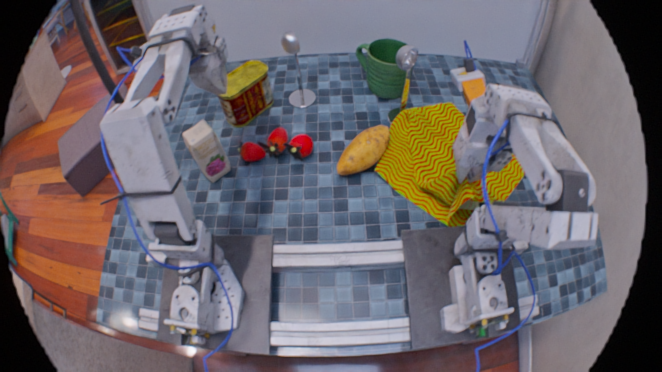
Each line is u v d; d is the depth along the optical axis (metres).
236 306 0.362
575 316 0.652
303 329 0.364
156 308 0.408
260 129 0.575
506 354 0.964
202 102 0.628
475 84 0.336
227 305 0.363
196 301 0.308
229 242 0.423
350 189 0.499
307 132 0.564
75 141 1.398
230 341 0.352
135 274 0.437
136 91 0.255
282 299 0.415
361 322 0.365
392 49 0.586
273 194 0.502
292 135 0.562
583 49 0.573
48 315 0.366
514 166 0.504
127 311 0.403
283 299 0.415
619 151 0.492
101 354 0.523
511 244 0.300
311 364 1.028
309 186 0.506
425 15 0.588
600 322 0.487
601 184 0.597
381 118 0.573
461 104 0.587
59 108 1.993
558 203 0.168
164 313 0.370
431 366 0.988
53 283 1.173
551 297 0.376
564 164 0.196
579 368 0.496
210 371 1.012
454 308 0.345
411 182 0.499
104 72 0.393
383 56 0.603
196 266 0.306
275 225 0.474
